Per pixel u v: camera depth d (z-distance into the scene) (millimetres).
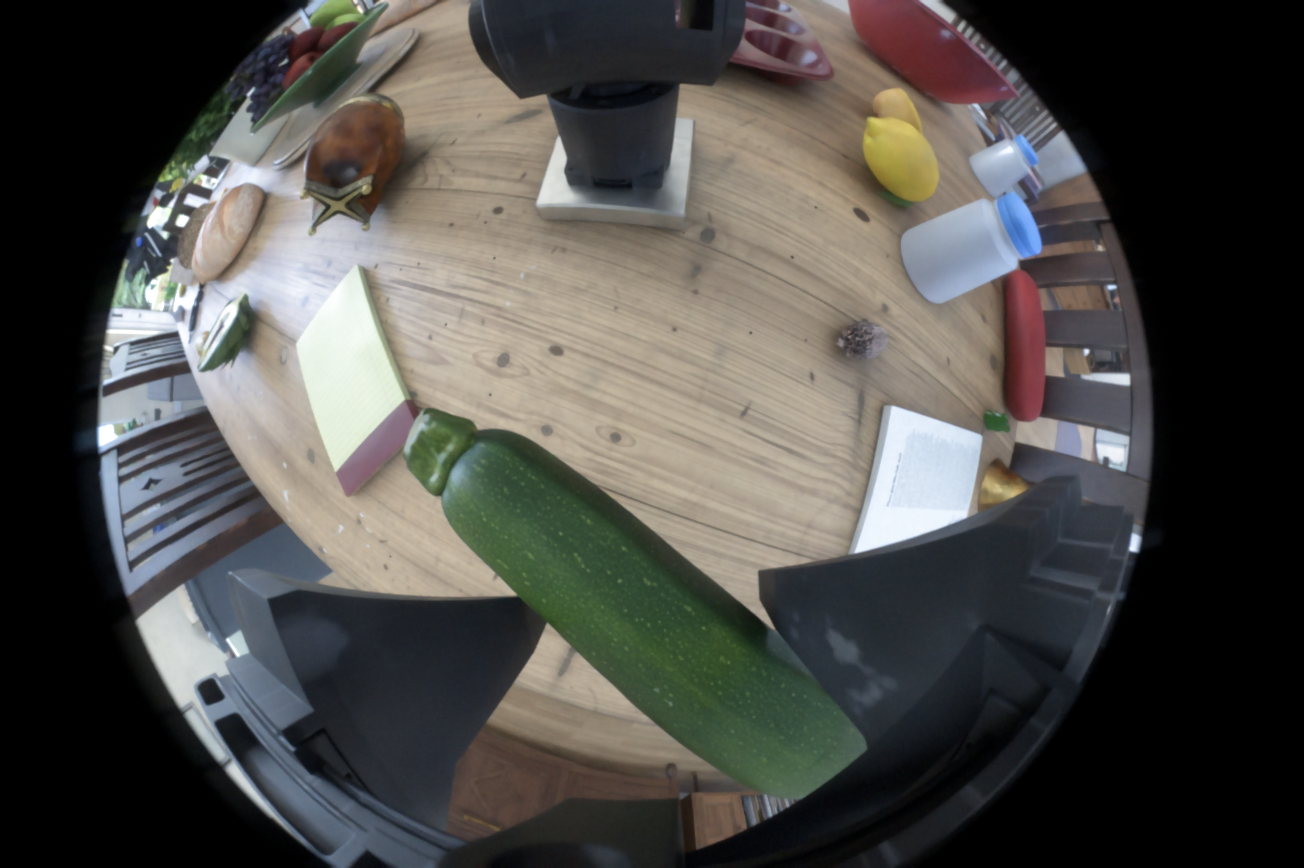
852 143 144
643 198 143
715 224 159
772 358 163
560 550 63
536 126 157
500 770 772
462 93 155
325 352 169
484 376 172
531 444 78
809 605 54
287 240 173
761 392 165
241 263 180
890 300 155
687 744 53
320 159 91
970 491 155
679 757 1047
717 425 168
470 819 450
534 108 156
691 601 64
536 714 1053
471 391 173
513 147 160
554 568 62
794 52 118
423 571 185
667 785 896
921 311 154
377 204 164
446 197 164
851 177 148
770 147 151
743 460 168
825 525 169
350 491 175
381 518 184
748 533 171
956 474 154
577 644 62
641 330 166
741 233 158
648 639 58
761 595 81
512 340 170
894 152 101
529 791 712
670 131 109
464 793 574
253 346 184
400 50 128
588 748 1063
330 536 190
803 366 163
